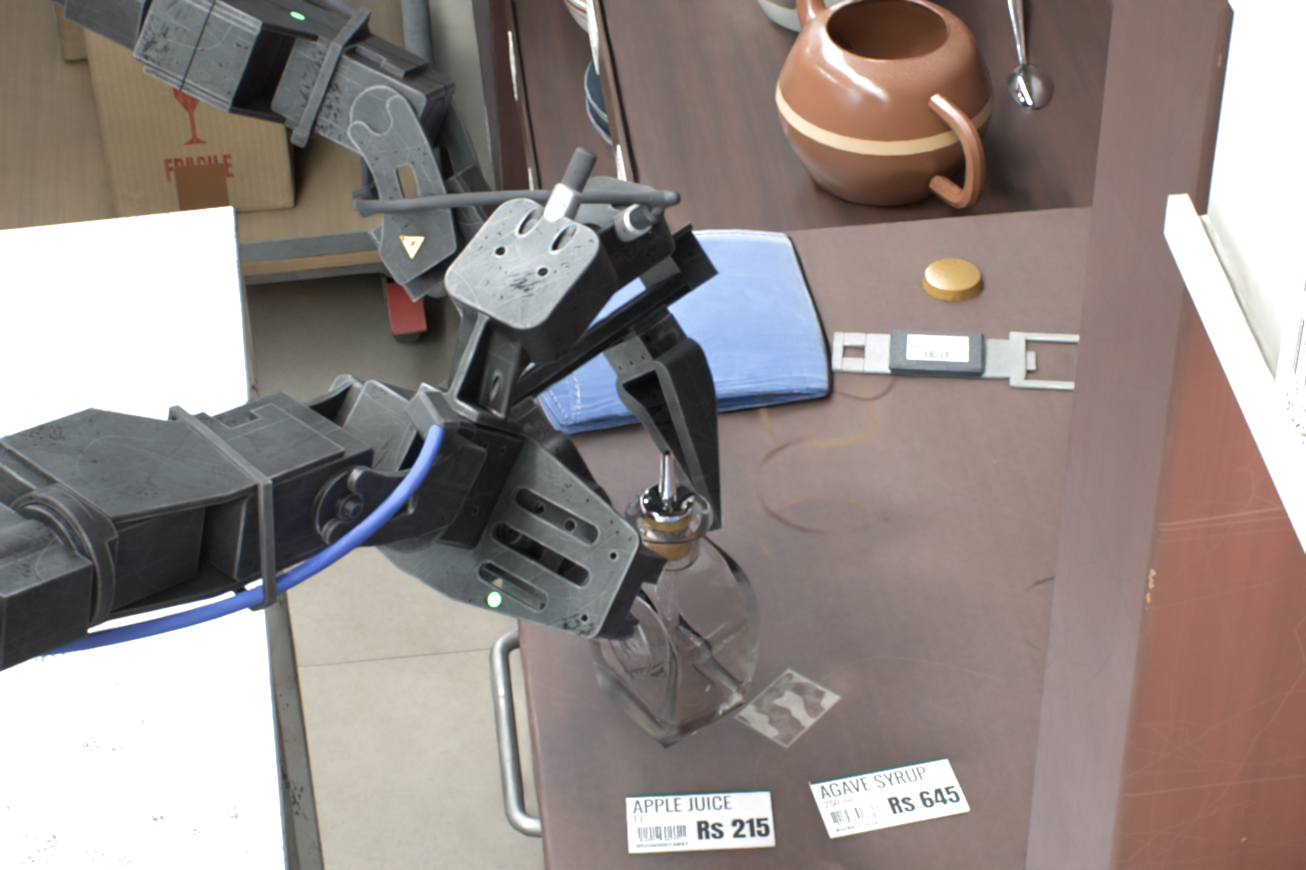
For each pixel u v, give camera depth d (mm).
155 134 2664
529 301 981
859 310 1427
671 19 1802
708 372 1146
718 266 1433
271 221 2720
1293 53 253
